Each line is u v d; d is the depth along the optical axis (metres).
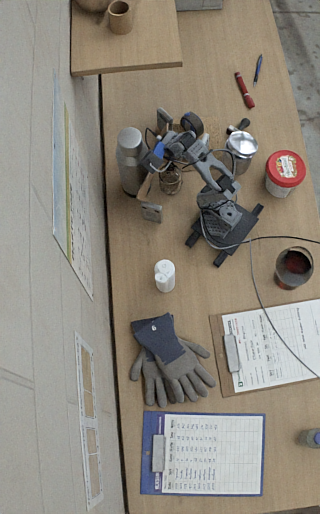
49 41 0.891
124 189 1.644
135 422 1.488
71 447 0.810
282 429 1.472
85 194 1.247
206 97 1.759
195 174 1.683
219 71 1.787
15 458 0.513
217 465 1.446
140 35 1.144
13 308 0.575
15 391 0.547
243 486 1.427
